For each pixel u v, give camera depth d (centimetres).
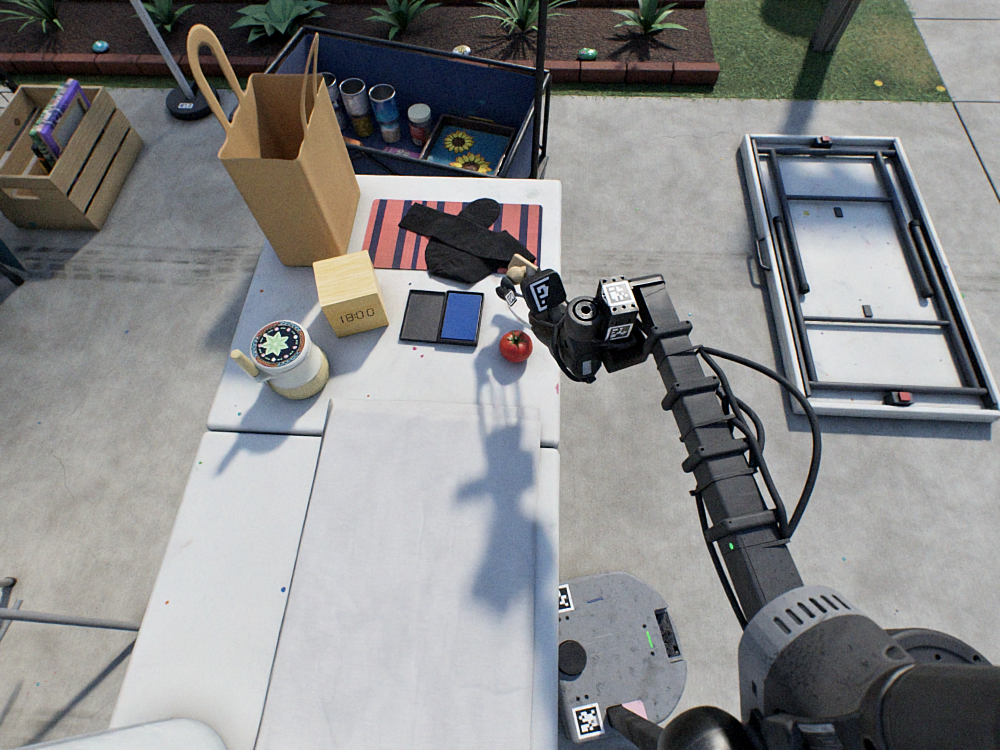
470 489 83.7
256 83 91.9
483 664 72.8
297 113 96.8
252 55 250.0
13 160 206.3
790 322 175.7
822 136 210.7
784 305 178.5
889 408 161.3
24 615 117.1
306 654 74.1
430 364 94.5
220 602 77.9
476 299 98.7
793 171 209.7
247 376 94.3
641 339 66.1
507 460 85.5
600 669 123.9
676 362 57.9
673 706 120.4
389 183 114.2
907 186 201.6
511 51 246.6
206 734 68.5
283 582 78.9
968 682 15.2
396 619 75.8
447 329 96.0
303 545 80.8
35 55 249.4
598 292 62.8
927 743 15.5
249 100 90.0
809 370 168.1
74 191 195.9
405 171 156.0
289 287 102.7
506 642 73.9
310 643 74.7
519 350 90.2
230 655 74.7
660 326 59.2
